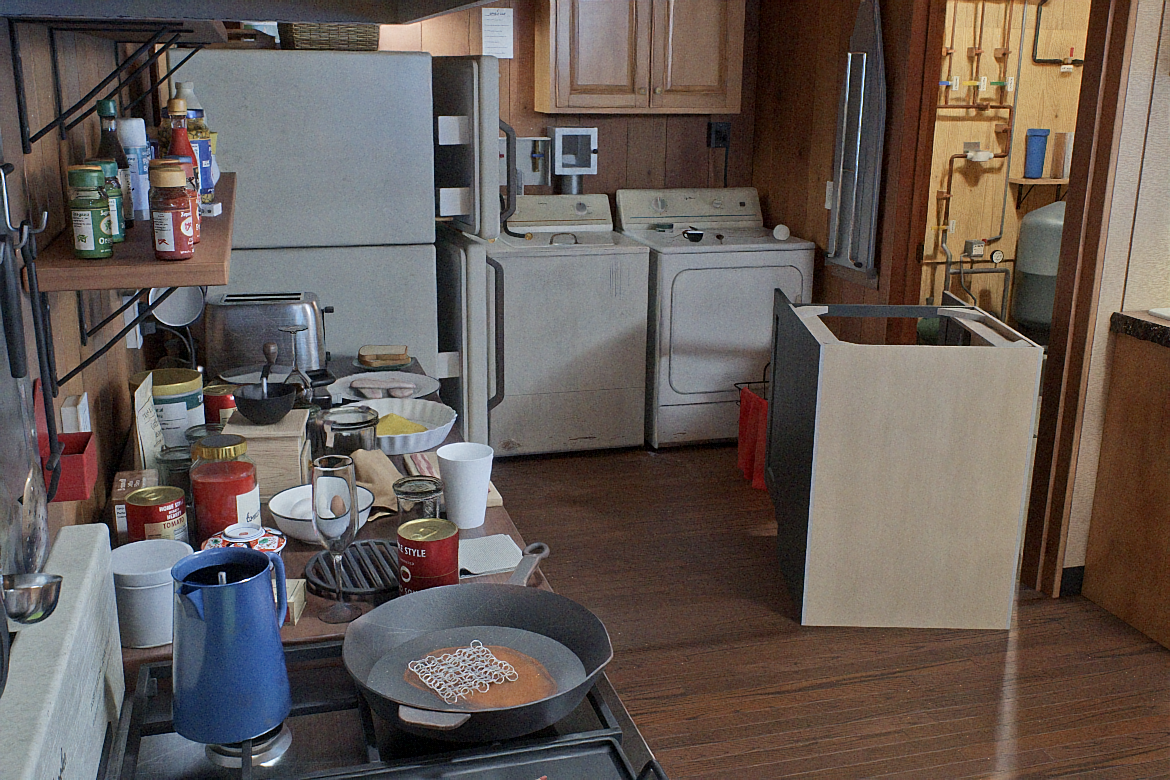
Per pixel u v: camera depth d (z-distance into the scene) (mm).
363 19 1266
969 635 3432
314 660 1472
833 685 3142
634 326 4884
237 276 2806
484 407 3070
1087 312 3449
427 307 2953
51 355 1491
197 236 1548
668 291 4848
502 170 5362
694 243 4899
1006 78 5849
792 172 5282
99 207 1402
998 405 3287
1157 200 3404
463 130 2921
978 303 6260
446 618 1480
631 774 1172
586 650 1398
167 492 1656
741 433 4787
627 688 3115
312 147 2775
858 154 4543
